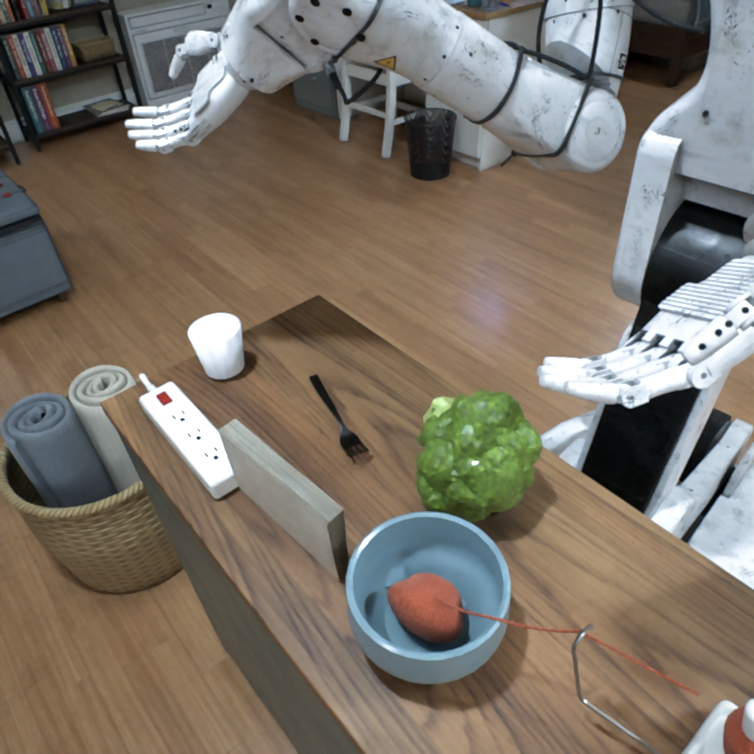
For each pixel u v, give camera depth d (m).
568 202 2.892
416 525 0.592
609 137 0.662
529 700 0.528
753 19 0.525
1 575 1.507
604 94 0.642
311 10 0.527
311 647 0.573
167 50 4.078
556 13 0.633
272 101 4.272
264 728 1.217
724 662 0.542
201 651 1.343
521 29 2.887
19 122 3.842
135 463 0.889
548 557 0.633
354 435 0.773
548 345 2.092
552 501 0.686
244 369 0.885
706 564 0.617
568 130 0.639
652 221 0.696
